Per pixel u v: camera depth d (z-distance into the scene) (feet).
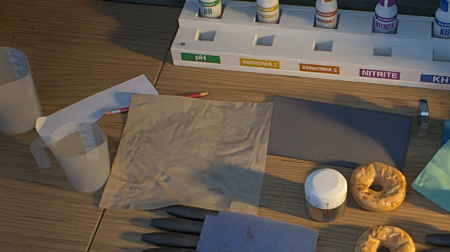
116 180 3.766
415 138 4.011
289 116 4.085
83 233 3.578
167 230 3.597
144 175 3.811
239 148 3.937
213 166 3.857
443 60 4.349
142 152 3.912
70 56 4.393
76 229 3.592
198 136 3.992
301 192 3.760
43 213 3.651
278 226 3.547
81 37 4.505
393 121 4.072
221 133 4.008
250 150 3.919
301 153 3.912
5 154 3.893
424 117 3.894
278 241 3.488
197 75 4.304
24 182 3.775
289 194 3.751
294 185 3.789
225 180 3.798
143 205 3.686
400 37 4.272
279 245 3.474
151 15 4.651
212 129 4.026
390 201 3.636
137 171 3.828
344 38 4.310
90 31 4.543
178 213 3.602
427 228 3.628
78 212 3.658
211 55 4.259
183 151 3.921
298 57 4.221
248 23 4.332
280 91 4.229
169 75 4.301
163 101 4.127
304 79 4.296
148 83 4.250
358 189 3.659
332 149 3.933
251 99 4.184
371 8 4.582
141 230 3.594
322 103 4.154
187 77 4.292
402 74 4.202
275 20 4.359
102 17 4.631
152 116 4.076
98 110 4.104
